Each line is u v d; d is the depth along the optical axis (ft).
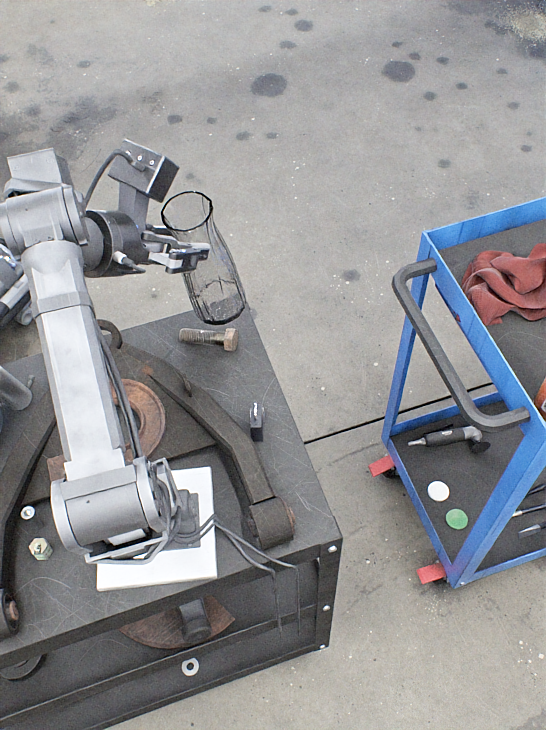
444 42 9.773
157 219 8.240
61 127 9.179
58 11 10.567
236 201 8.341
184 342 3.916
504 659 5.553
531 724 5.311
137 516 1.974
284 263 7.801
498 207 8.102
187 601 3.330
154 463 2.954
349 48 9.802
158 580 3.174
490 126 8.831
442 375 3.601
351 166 8.569
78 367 2.060
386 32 9.955
